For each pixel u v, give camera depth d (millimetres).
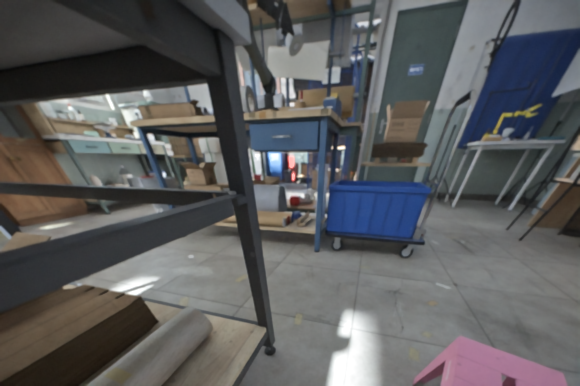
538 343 799
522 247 1642
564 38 2123
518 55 2275
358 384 658
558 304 1009
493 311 965
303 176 5728
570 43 2142
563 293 1090
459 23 2409
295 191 4387
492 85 2449
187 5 221
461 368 411
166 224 246
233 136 331
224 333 624
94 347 498
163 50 219
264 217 1554
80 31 266
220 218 338
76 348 463
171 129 1510
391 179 3570
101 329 505
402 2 2424
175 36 217
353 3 2490
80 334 466
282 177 5927
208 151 1943
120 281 1214
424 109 1380
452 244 1703
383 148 1531
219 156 1976
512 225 2165
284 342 809
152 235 232
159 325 655
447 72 2655
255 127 1166
